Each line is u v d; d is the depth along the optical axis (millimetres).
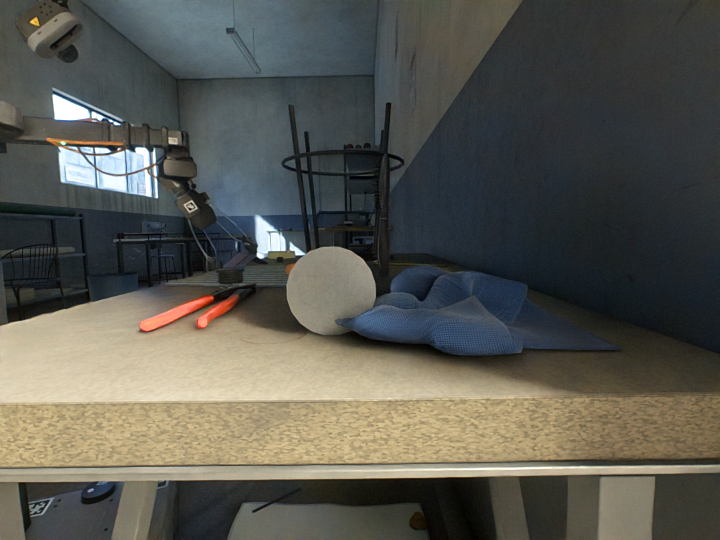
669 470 199
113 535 456
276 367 248
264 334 330
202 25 5660
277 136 7708
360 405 200
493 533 796
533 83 578
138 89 6294
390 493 868
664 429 201
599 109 419
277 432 202
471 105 908
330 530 761
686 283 309
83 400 202
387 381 222
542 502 570
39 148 4342
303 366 249
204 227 932
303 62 6970
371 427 201
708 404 200
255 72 5921
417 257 1248
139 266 6253
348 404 200
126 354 278
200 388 215
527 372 232
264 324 366
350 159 5348
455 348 251
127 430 202
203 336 325
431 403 200
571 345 277
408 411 200
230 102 7644
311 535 749
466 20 937
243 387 216
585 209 448
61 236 4636
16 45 4068
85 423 201
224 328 352
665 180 329
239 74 7436
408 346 290
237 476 200
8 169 3957
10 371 247
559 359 254
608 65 402
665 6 327
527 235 610
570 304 437
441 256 1296
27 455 203
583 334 304
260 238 7904
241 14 5396
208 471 200
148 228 5850
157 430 202
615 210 395
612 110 397
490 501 811
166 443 202
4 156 3915
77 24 830
